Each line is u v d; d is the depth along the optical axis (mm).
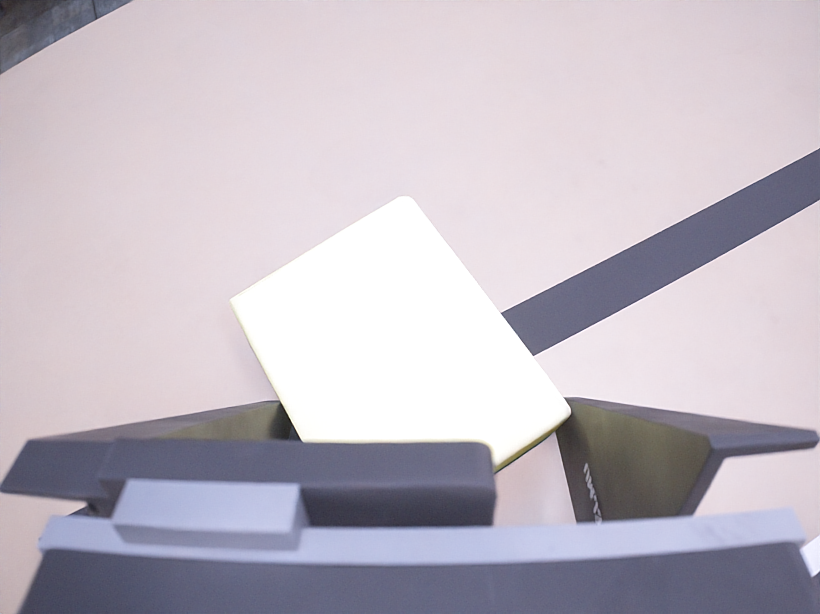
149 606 58
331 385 163
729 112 219
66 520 67
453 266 173
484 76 239
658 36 239
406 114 236
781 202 201
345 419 159
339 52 255
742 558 60
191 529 62
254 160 236
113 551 64
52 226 237
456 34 251
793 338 182
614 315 193
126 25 285
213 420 110
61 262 229
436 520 71
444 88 239
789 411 173
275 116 244
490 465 69
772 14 239
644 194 209
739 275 193
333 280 175
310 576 62
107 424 199
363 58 252
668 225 203
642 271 197
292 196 227
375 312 169
